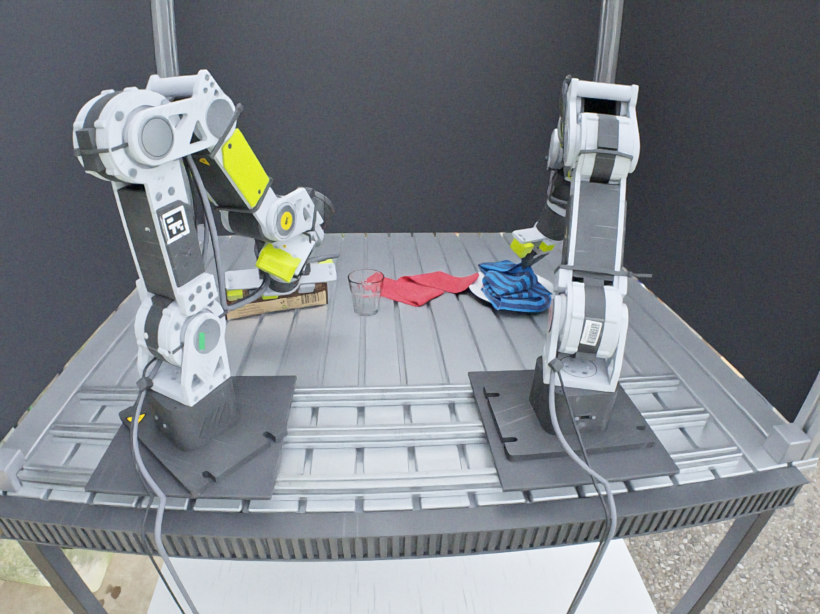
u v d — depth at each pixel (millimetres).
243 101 1037
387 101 1064
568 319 469
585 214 499
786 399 574
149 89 402
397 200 1180
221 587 888
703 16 689
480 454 535
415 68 1032
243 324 789
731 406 605
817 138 500
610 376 493
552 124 1111
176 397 459
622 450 502
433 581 927
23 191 555
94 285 752
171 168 385
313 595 889
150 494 414
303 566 948
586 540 475
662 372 681
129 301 856
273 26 964
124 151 342
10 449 450
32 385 577
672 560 1175
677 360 710
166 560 399
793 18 505
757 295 635
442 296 897
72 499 443
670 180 850
